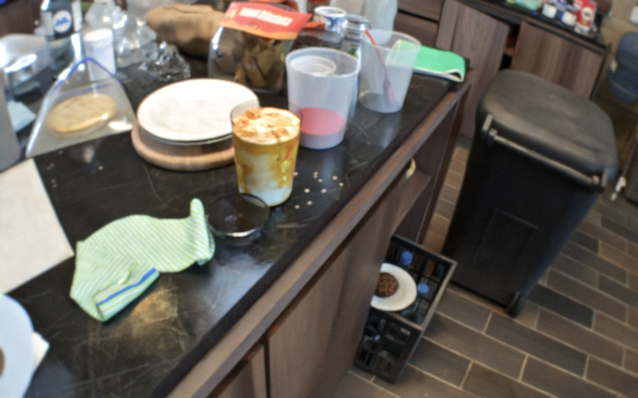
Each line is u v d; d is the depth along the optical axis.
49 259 0.446
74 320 0.391
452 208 2.053
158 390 0.358
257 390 0.552
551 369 1.375
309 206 0.570
